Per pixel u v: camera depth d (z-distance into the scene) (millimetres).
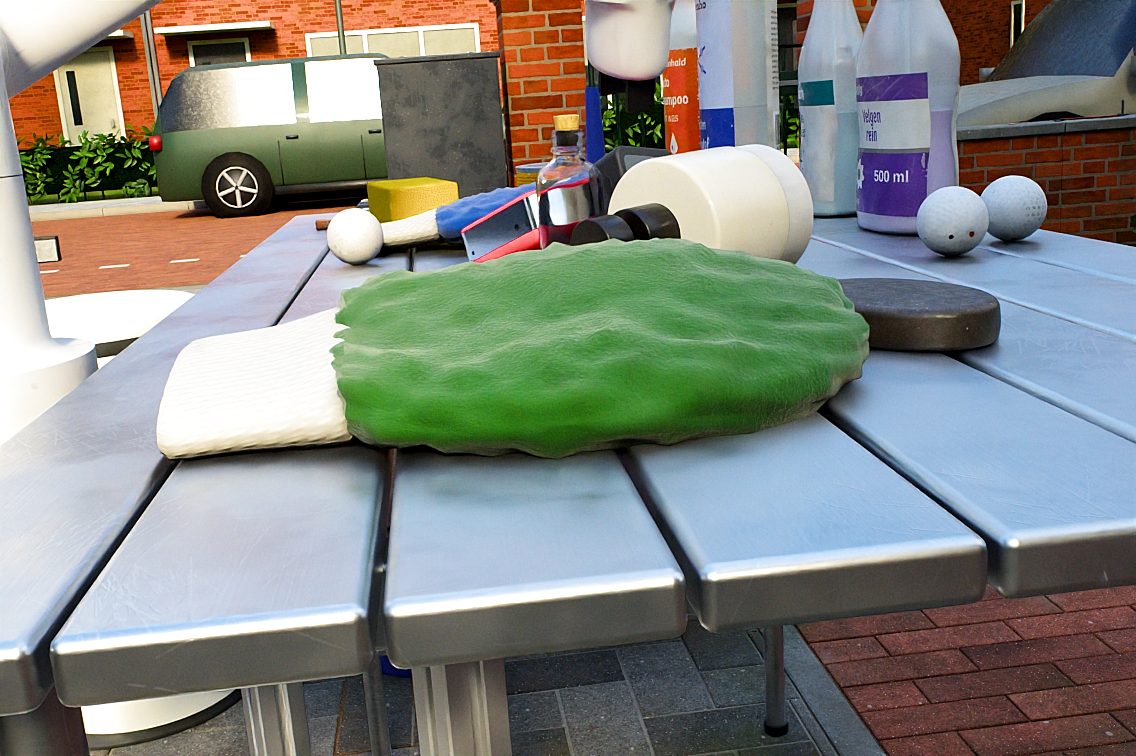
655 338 375
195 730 1613
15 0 676
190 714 1618
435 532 301
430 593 263
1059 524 277
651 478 333
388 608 260
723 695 1605
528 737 1532
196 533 312
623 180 601
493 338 394
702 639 1773
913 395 399
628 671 1691
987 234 788
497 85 4339
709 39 1077
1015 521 281
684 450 355
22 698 253
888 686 1599
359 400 368
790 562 268
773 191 597
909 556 270
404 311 424
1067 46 7478
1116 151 4915
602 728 1543
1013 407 376
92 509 339
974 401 386
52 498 352
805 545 275
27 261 609
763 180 595
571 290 411
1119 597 1817
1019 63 7992
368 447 382
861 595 271
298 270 855
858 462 332
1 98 589
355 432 370
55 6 687
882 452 347
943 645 1703
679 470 337
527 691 1655
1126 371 411
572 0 4469
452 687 622
